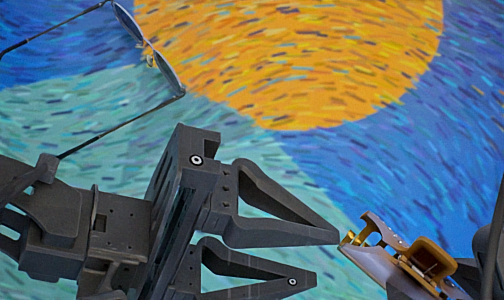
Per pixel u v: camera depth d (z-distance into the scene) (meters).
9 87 1.336
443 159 1.297
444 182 1.283
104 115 1.319
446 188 1.279
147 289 0.881
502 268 0.693
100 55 1.360
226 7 1.398
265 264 0.869
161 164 0.816
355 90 1.341
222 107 1.327
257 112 1.324
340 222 1.256
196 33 1.378
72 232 0.781
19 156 1.291
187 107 1.326
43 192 0.789
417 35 1.382
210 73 1.350
